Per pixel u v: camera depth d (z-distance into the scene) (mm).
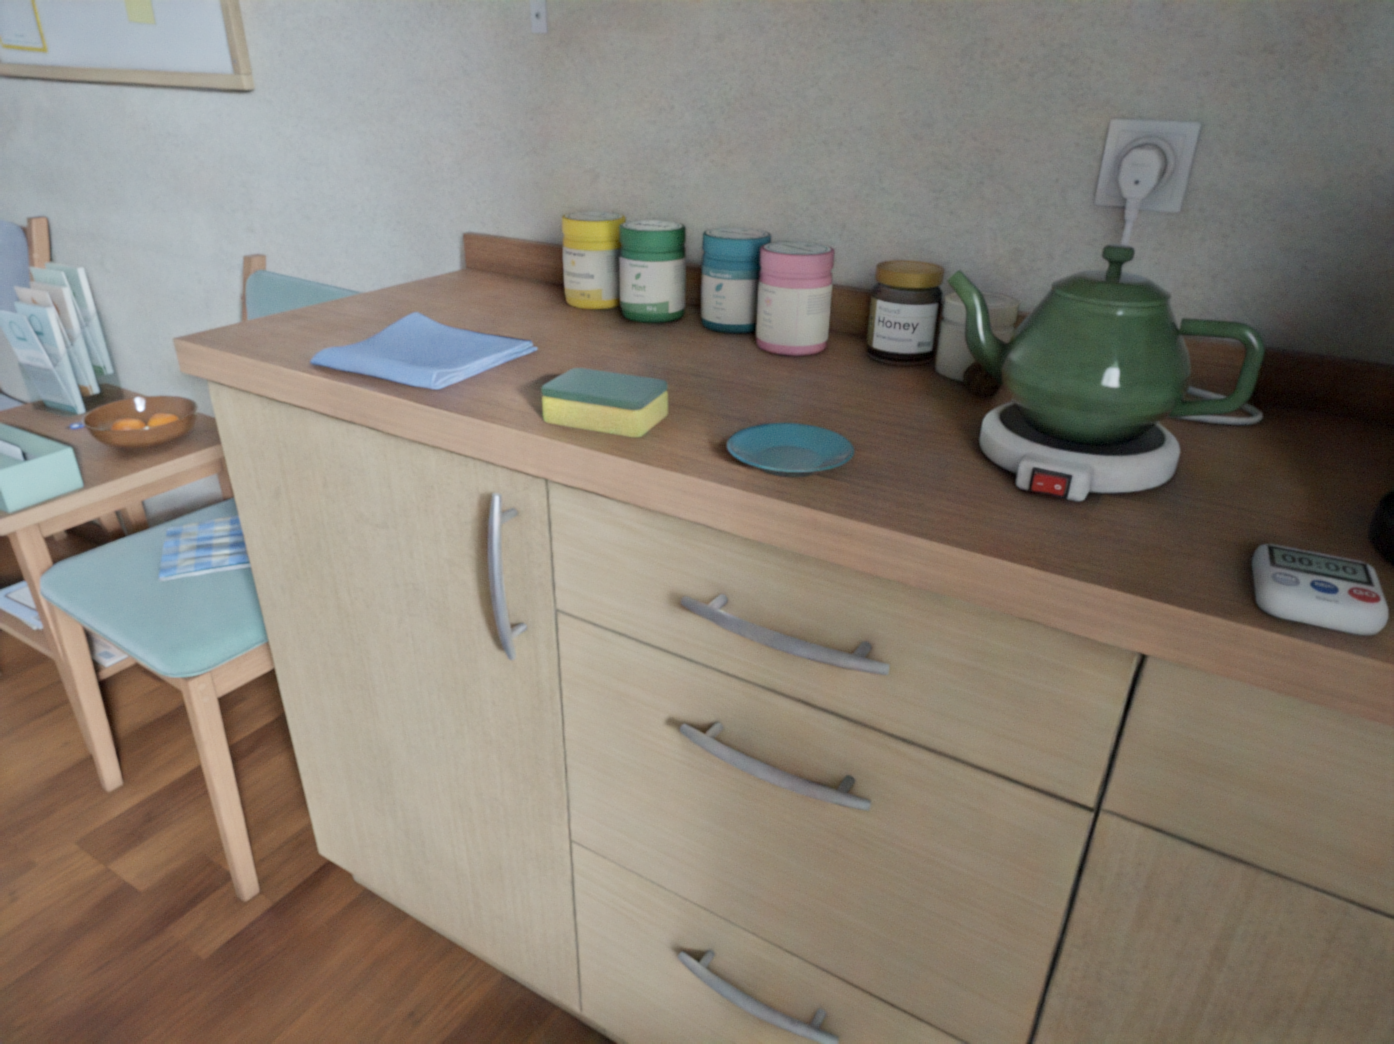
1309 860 599
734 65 1060
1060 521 653
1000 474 724
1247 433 814
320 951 1366
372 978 1329
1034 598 600
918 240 1028
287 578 1134
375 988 1315
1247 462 755
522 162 1267
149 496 1678
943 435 796
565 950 1133
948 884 768
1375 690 514
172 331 1883
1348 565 567
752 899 908
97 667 1690
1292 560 571
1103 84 880
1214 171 861
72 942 1372
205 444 1727
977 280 1011
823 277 964
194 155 1629
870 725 746
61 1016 1268
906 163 1002
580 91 1177
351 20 1327
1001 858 729
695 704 843
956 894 768
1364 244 824
